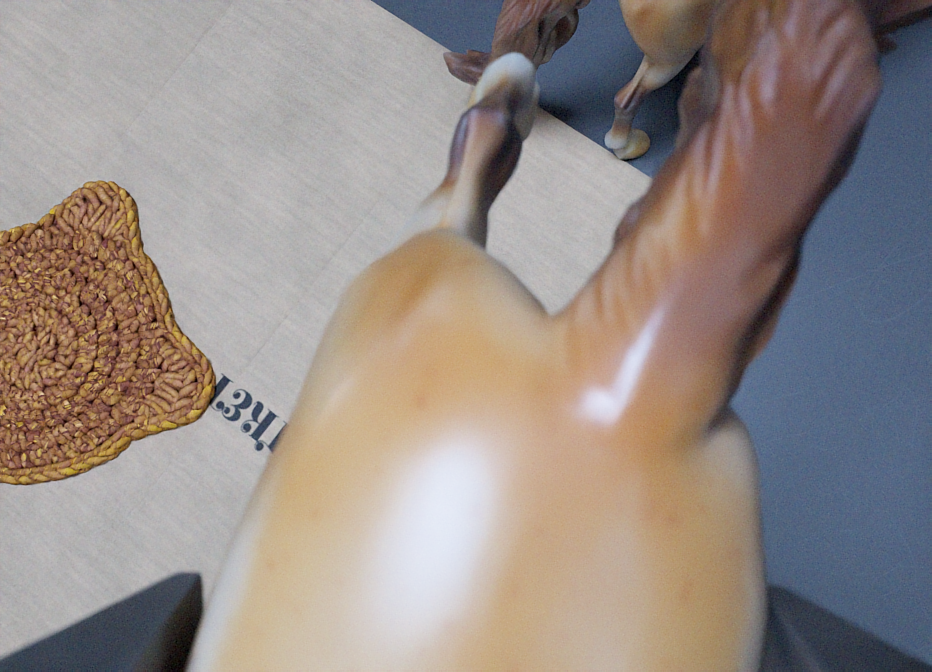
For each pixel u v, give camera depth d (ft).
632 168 1.641
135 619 0.398
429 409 0.373
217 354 1.653
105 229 1.706
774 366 1.562
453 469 0.366
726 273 0.375
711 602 0.381
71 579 1.601
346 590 0.366
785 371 1.559
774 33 0.419
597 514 0.367
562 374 0.375
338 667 0.363
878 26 0.568
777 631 0.412
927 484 1.501
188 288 1.683
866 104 0.419
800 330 1.569
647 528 0.371
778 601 0.425
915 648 1.456
